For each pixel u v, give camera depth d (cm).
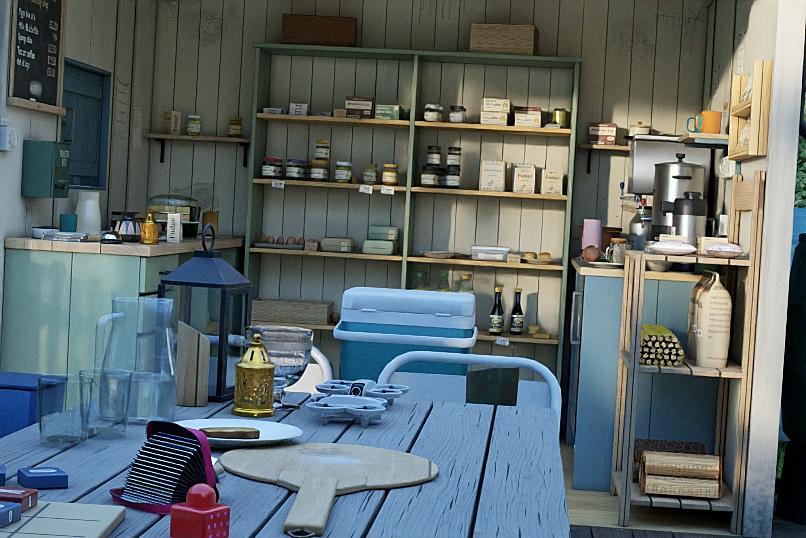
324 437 224.9
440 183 735.4
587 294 588.0
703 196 664.2
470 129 719.0
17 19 549.4
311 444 212.9
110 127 683.4
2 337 555.6
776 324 512.9
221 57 750.1
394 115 718.8
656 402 587.2
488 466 207.3
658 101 731.5
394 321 408.9
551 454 220.7
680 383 586.0
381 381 317.6
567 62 705.7
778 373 513.5
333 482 181.6
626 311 579.6
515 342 742.1
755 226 516.4
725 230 610.5
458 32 739.9
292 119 717.9
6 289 554.8
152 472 167.9
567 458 666.9
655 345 527.2
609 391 588.7
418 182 743.2
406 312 431.7
